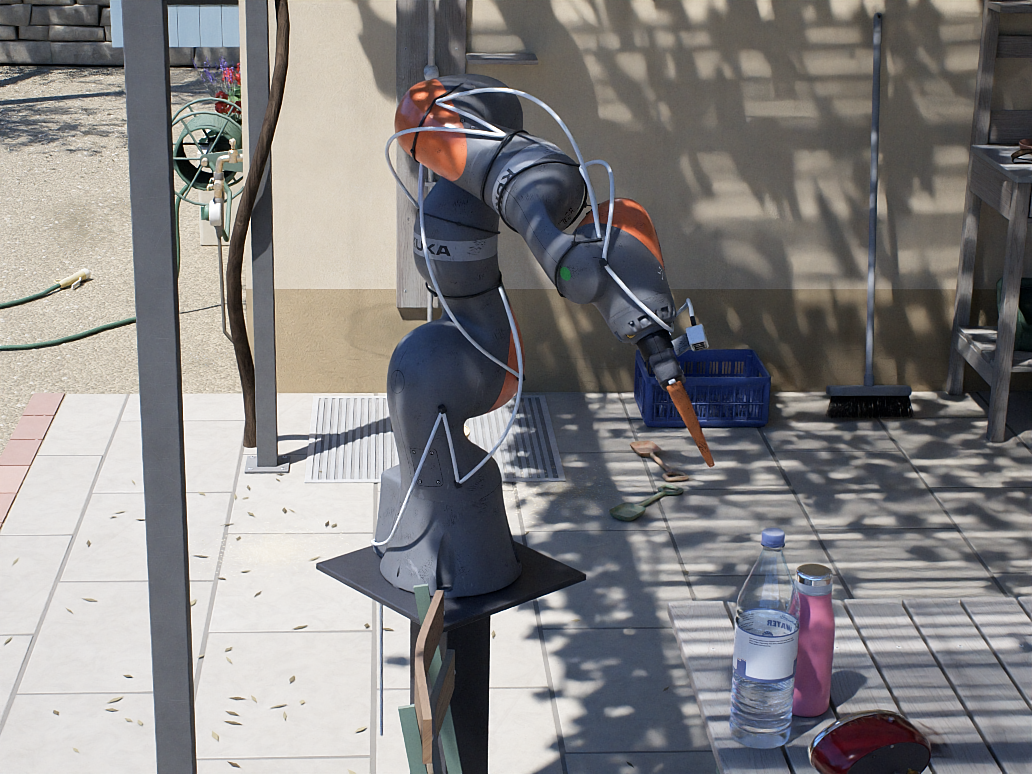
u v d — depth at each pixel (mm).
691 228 6245
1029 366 5954
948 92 6153
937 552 5187
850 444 5976
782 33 6057
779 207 6241
